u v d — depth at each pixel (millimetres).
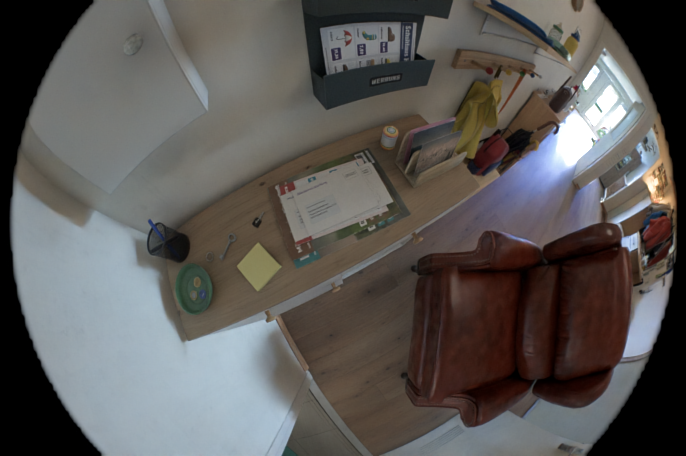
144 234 370
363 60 302
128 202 268
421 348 750
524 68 439
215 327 355
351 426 865
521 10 177
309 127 440
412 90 466
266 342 799
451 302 678
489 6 186
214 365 399
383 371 1014
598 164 977
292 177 465
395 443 788
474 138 680
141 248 341
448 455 494
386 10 178
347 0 151
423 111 582
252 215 444
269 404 487
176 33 108
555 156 1661
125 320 199
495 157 902
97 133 92
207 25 132
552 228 1304
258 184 471
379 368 1022
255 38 193
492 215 1352
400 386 970
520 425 373
